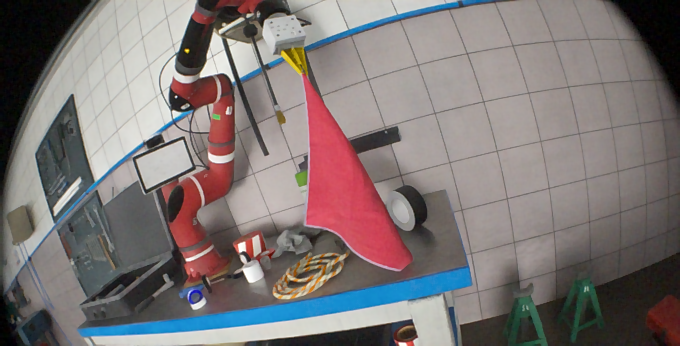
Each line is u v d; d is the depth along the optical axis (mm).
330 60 1114
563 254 1236
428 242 827
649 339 797
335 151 650
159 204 1417
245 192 1408
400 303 733
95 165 1533
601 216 1125
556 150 1074
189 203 1071
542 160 1106
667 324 723
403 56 1061
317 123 646
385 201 1308
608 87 893
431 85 1088
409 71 1082
